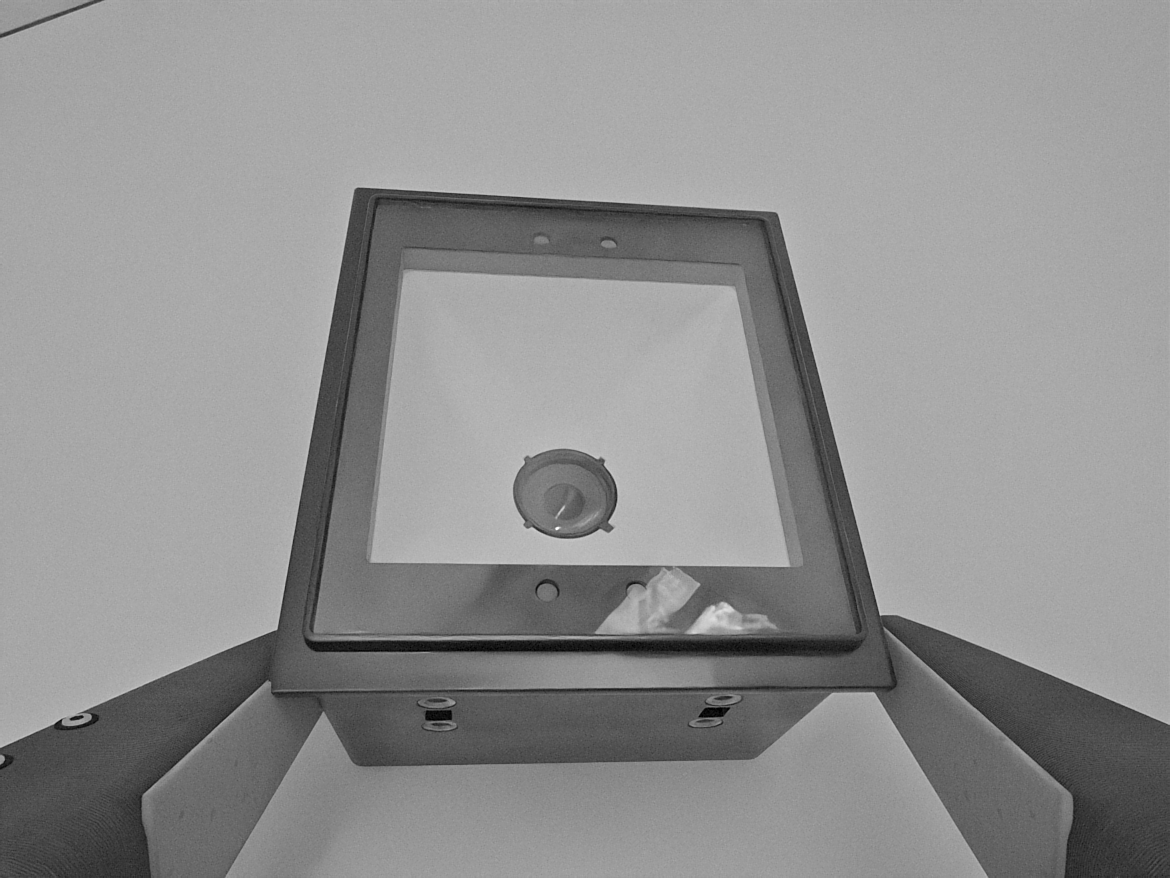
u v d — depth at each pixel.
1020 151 0.318
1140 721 0.100
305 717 0.130
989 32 0.368
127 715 0.104
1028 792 0.091
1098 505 0.226
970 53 0.355
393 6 0.327
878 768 0.180
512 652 0.124
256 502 0.200
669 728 0.154
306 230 0.253
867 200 0.291
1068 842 0.085
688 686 0.124
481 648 0.123
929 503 0.221
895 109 0.325
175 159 0.264
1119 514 0.226
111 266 0.236
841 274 0.268
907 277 0.270
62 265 0.235
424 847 0.162
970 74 0.346
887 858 0.170
